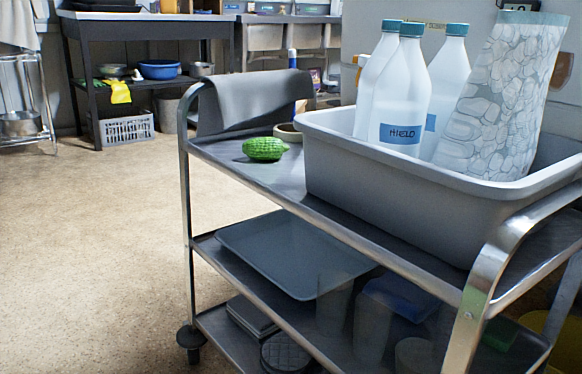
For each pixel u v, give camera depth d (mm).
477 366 786
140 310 1522
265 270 1029
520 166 630
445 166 596
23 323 1438
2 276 1666
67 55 3092
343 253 1114
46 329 1417
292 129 1155
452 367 540
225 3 3712
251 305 1227
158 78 3214
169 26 3015
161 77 3213
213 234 1176
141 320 1475
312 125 709
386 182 633
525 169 658
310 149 746
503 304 524
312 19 3687
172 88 3755
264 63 4259
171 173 2697
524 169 653
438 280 543
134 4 2862
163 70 3187
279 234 1190
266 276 962
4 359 1295
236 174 867
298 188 819
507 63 544
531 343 846
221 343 1163
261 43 3497
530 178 527
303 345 820
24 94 3077
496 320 856
